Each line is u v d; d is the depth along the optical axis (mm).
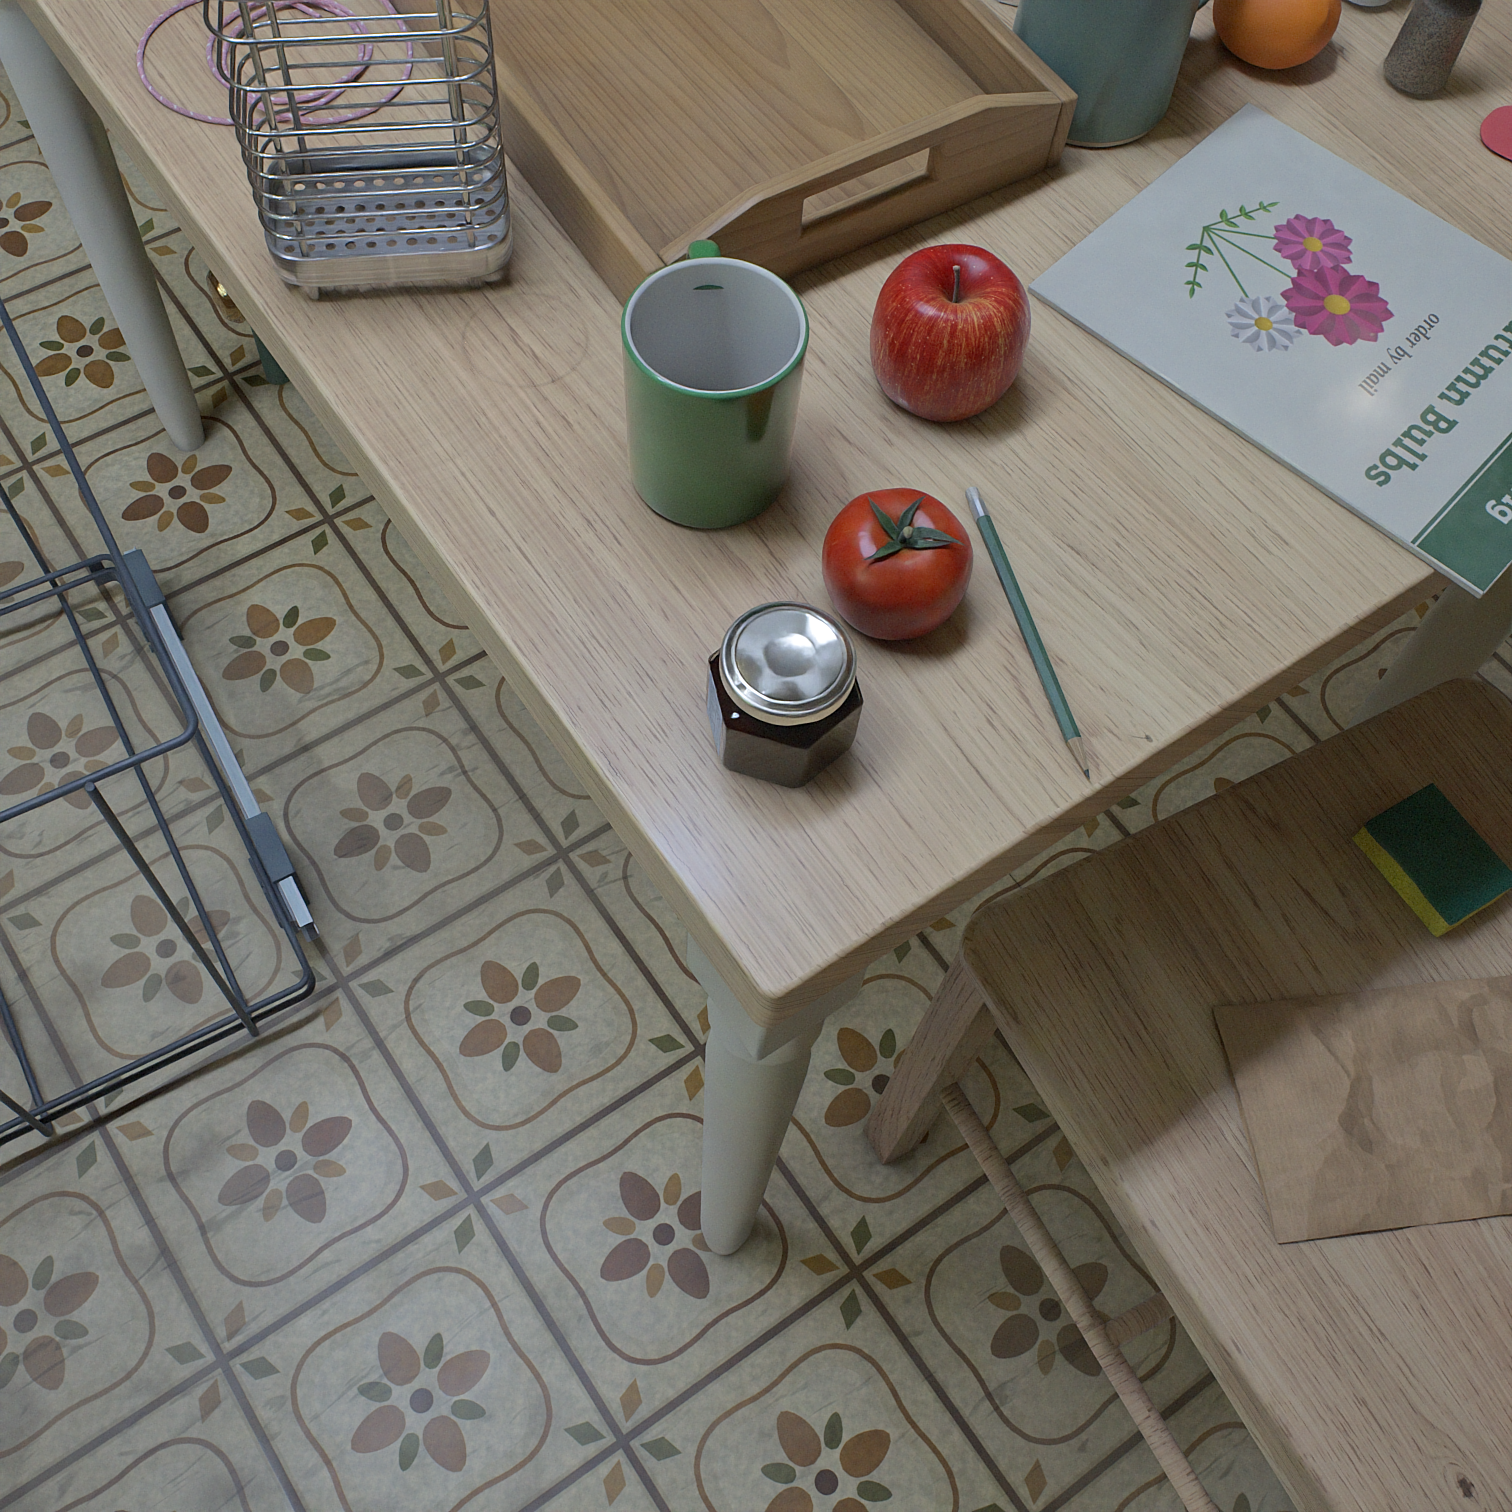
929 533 684
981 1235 1337
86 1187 1321
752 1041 765
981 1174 1361
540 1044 1397
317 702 1549
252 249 812
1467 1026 949
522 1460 1239
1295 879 1000
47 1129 1305
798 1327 1295
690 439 682
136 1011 1394
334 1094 1368
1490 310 825
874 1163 1361
